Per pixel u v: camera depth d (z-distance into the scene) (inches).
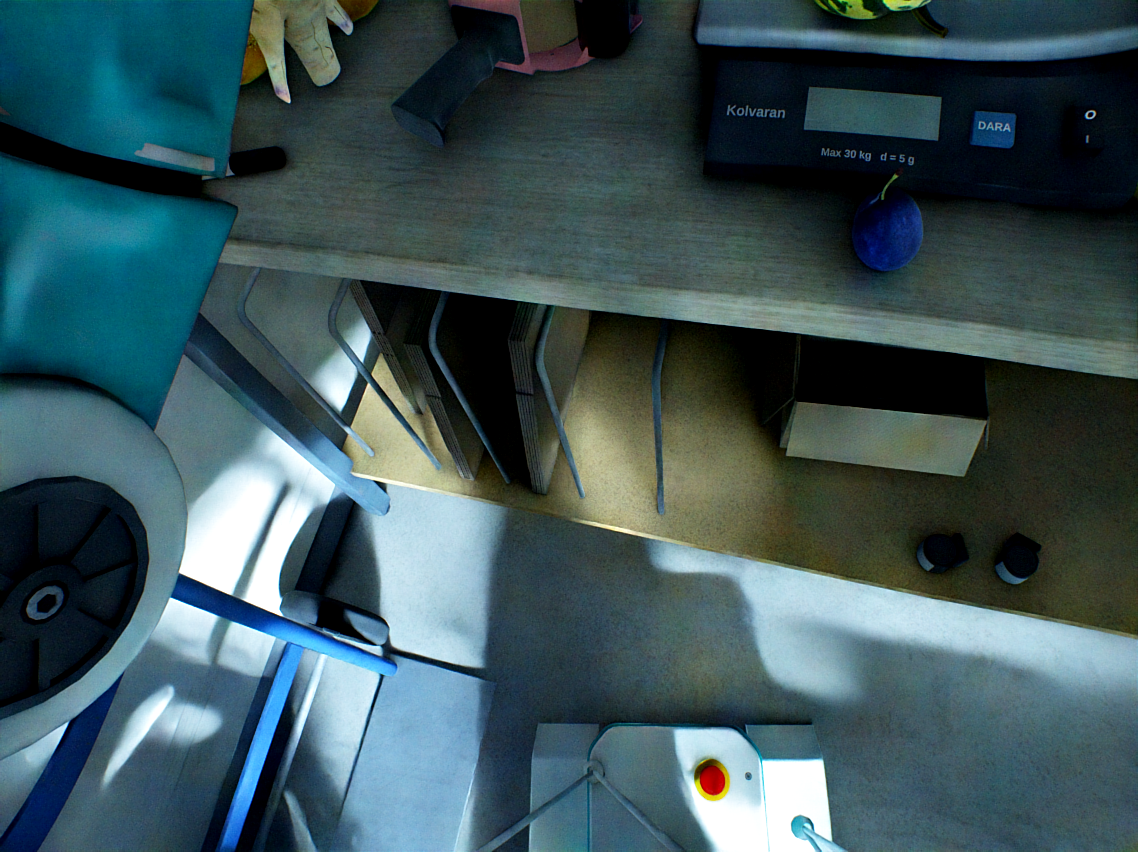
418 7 23.57
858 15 14.59
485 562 49.82
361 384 52.44
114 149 5.54
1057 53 14.94
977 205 16.10
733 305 16.39
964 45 15.32
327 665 48.58
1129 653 40.17
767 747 37.47
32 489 5.37
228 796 43.48
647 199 17.94
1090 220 15.40
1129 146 14.62
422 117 18.23
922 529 38.36
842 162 16.15
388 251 18.75
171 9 5.68
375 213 19.47
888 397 41.76
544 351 31.11
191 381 35.93
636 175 18.37
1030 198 15.23
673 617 45.84
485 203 18.91
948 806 38.48
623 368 46.30
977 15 15.48
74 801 31.90
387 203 19.56
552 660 45.99
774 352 40.99
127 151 5.65
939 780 39.14
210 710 40.84
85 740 23.06
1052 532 36.97
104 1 5.13
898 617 43.47
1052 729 39.15
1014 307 14.79
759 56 16.94
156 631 35.77
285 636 34.01
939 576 37.13
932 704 40.97
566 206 18.34
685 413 44.01
